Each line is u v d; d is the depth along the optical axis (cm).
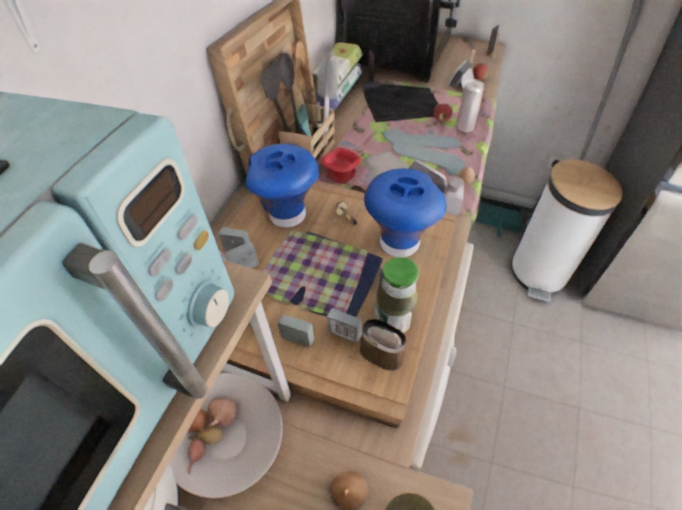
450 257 97.2
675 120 128.9
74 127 27.7
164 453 36.9
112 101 66.0
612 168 186.4
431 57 142.5
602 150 194.2
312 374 74.1
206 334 42.2
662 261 151.0
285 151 89.4
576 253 173.2
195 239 36.0
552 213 165.9
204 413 69.8
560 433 154.7
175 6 72.6
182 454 67.2
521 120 200.2
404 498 64.7
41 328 22.9
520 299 196.5
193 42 80.6
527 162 216.3
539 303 194.6
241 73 97.4
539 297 191.3
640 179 151.1
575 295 196.8
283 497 65.2
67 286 23.8
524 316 190.3
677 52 133.7
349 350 76.8
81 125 27.9
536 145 207.0
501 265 210.1
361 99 144.0
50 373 24.2
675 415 155.1
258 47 101.4
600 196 154.1
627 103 172.6
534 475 145.2
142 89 71.7
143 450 37.1
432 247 92.5
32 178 24.2
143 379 33.5
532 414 160.4
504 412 161.6
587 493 139.2
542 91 185.2
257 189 84.7
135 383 32.6
